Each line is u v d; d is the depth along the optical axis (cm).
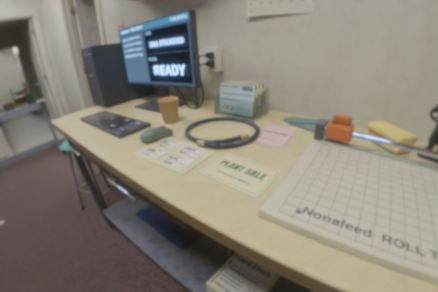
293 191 36.4
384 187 34.4
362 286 20.6
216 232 32.7
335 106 70.0
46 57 248.7
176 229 113.9
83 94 228.1
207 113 85.7
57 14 191.3
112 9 124.2
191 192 40.9
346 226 27.8
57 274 101.5
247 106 75.3
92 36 211.4
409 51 47.4
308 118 74.0
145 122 75.9
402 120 56.8
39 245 120.1
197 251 100.6
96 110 105.8
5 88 679.8
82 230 136.0
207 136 64.8
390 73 53.7
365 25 52.2
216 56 87.7
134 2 108.4
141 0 104.3
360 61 58.1
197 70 78.0
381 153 45.8
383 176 37.5
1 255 107.5
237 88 75.6
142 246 103.8
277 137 61.1
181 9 91.5
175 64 82.1
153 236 110.2
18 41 411.8
